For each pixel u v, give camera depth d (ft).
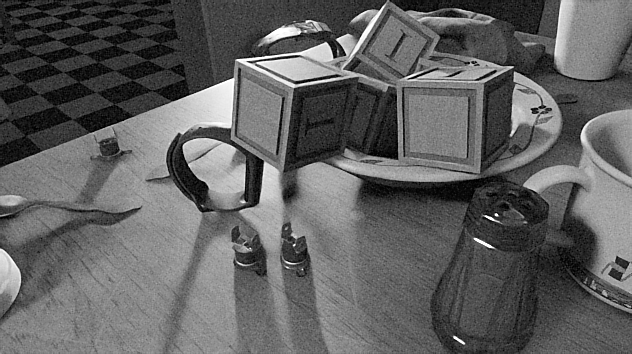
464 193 1.095
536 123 1.034
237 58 6.087
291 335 0.793
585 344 0.759
